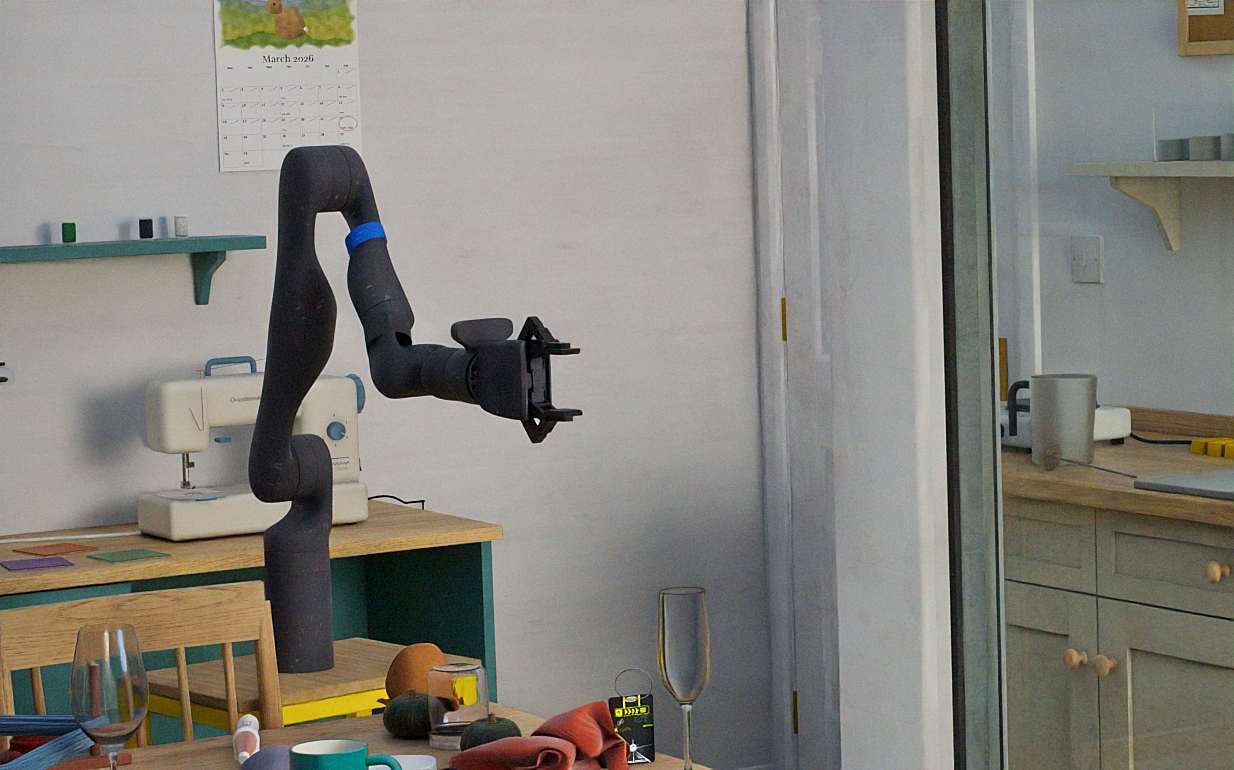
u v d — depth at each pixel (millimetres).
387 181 6075
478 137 6181
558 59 6274
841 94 1787
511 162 6225
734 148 6514
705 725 6536
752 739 6602
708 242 6489
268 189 5937
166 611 4066
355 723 3850
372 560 6020
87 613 4002
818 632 6451
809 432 6432
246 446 5935
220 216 5885
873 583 1789
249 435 5937
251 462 4338
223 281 5894
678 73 6431
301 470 4321
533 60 6242
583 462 6346
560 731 3463
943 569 1746
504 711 3902
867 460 1787
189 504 5497
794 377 6466
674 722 6493
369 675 4310
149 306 5814
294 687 4232
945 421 1739
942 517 1744
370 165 6054
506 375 3945
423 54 6106
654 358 6428
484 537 5602
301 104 5962
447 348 4068
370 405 6076
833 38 1790
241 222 5909
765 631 6609
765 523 6591
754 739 6605
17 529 5690
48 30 5681
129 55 5770
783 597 6528
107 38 5745
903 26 1728
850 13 1773
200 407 5532
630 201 6381
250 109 5905
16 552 5429
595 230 6338
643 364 6415
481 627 5653
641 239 6399
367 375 6069
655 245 6418
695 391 6487
